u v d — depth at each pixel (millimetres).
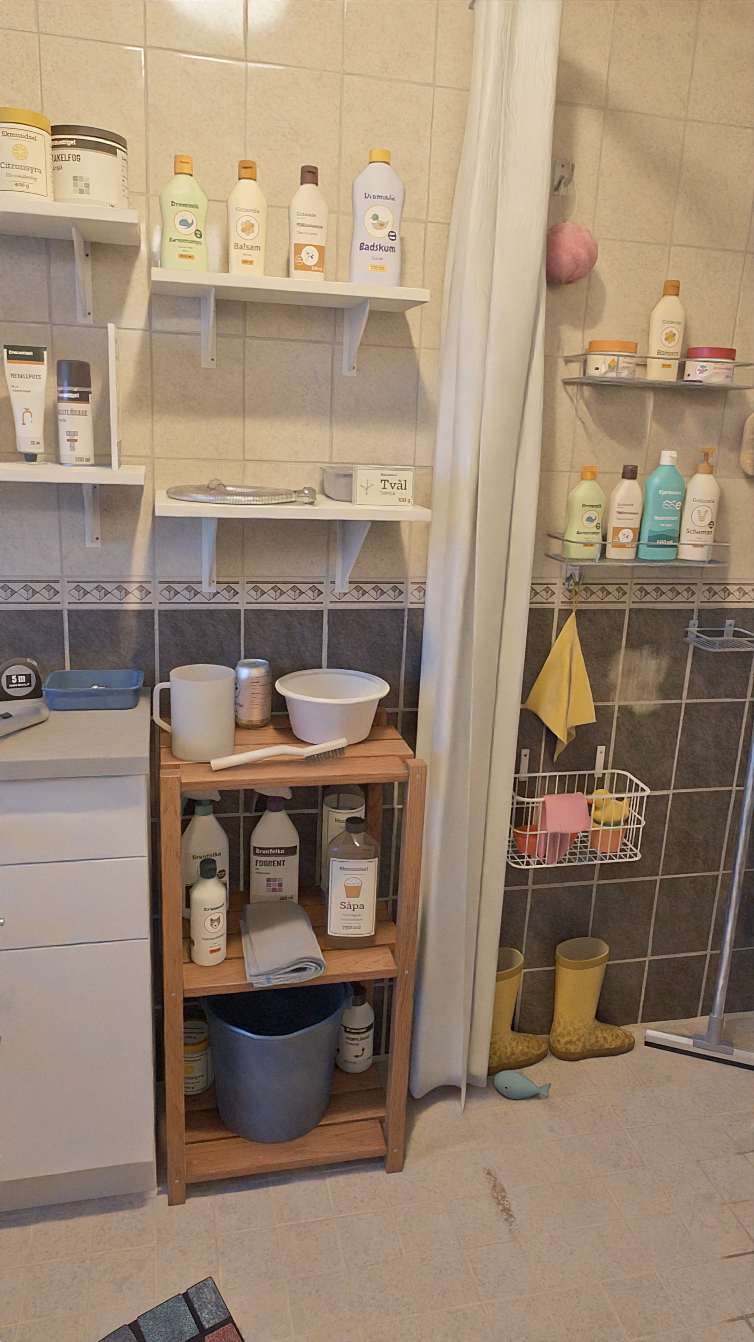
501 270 1421
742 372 1744
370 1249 1518
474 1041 1815
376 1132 1688
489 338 1445
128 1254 1489
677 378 1718
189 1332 1358
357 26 1444
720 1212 1622
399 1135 1653
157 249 1463
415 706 1775
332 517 1389
